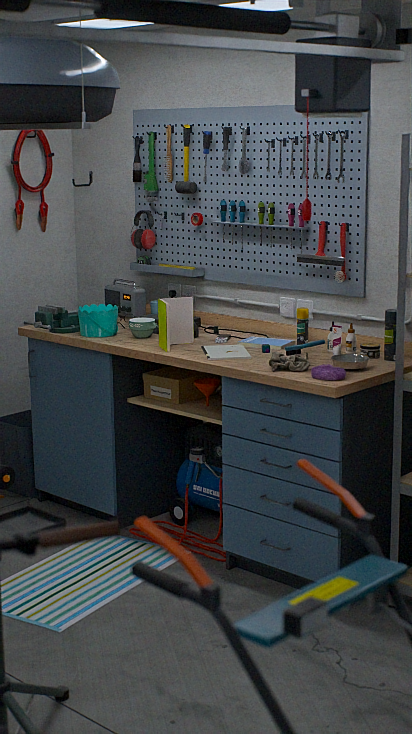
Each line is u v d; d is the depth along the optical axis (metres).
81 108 3.817
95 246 5.685
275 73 4.674
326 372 4.011
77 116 3.835
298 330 4.629
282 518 4.257
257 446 4.286
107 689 3.588
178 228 5.212
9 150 5.404
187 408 4.750
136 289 5.304
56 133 5.602
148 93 5.228
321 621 2.029
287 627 2.004
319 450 4.068
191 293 5.234
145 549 4.771
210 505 4.962
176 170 5.157
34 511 2.919
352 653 3.813
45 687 3.339
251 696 3.533
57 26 2.503
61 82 3.687
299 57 3.429
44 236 5.639
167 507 5.239
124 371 4.902
